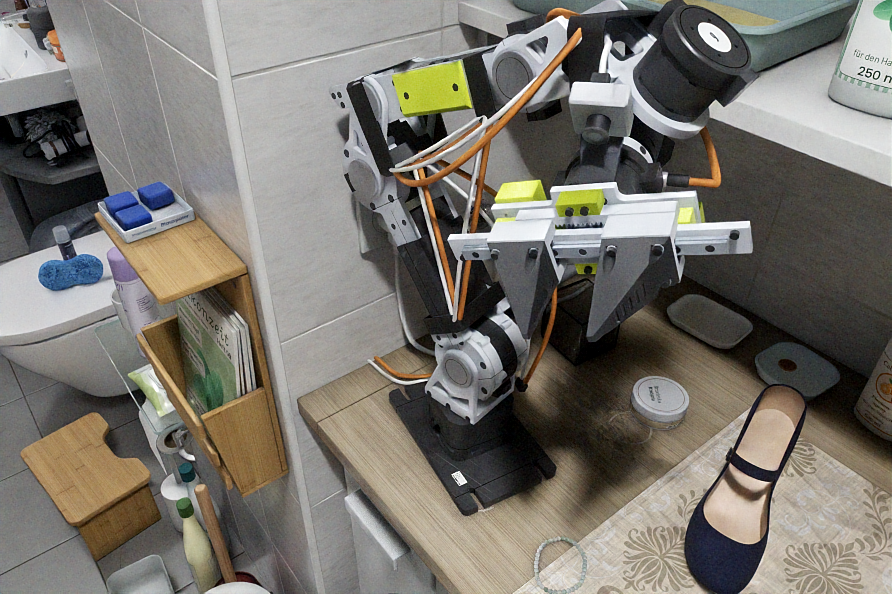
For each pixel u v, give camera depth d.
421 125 0.732
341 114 0.762
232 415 0.918
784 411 0.816
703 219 0.469
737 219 1.046
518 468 0.831
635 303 0.424
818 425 0.903
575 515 0.793
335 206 0.819
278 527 1.289
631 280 0.418
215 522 1.411
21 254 2.766
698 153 1.056
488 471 0.827
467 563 0.745
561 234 0.470
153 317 1.263
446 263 0.702
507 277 0.460
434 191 0.755
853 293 0.946
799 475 0.838
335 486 1.088
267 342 0.877
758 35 0.569
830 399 0.939
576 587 0.718
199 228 0.877
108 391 1.989
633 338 1.034
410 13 0.754
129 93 0.953
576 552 0.755
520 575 0.735
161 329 1.043
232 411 0.914
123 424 2.085
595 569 0.739
